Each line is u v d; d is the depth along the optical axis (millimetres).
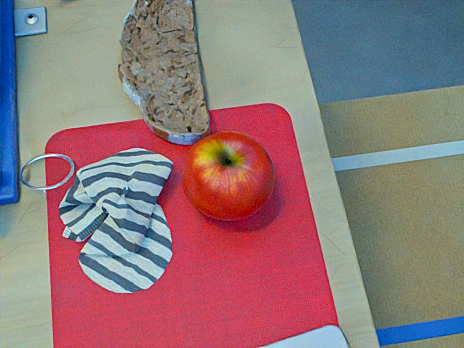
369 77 1596
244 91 527
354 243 966
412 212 987
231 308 450
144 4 550
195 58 524
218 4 565
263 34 552
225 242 470
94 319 446
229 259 465
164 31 535
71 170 486
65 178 480
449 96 1076
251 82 531
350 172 1016
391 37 1648
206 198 434
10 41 534
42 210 483
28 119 516
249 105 519
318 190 490
